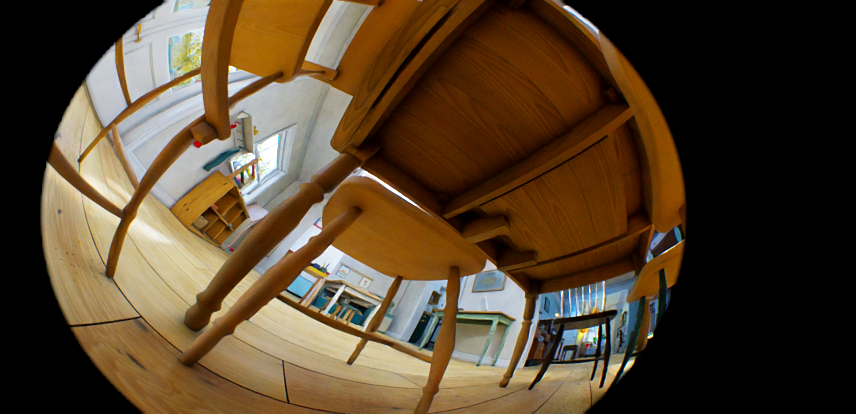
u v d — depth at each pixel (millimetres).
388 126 475
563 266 505
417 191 571
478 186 482
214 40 56
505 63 179
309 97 1983
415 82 316
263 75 282
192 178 1321
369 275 4078
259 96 1282
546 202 334
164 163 152
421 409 133
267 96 1372
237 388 95
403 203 310
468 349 1645
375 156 568
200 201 1397
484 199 434
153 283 184
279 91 1441
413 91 353
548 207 339
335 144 621
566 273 517
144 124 496
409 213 309
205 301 202
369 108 433
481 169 446
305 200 370
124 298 75
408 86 307
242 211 2228
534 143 296
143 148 569
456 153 449
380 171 543
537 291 634
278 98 1538
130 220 116
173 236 630
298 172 4109
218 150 1419
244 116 1256
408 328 3048
